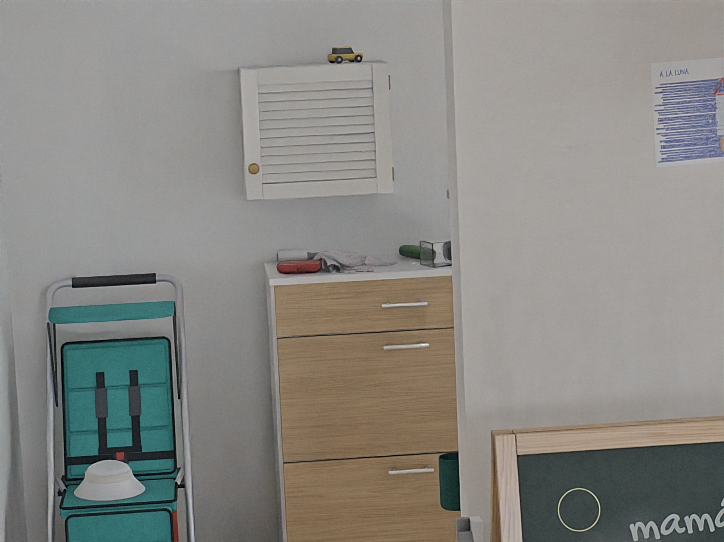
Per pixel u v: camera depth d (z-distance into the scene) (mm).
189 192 5682
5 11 5550
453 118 3617
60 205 5649
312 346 5421
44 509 5780
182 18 5605
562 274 3659
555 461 3398
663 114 3632
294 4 5632
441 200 5764
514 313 3661
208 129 5660
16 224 5644
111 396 5440
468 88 3588
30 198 5637
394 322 5435
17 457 5623
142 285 5709
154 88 5626
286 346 5413
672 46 3615
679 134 3641
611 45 3603
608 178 3641
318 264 5444
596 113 3620
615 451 3409
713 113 3642
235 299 5744
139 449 5400
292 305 5398
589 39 3597
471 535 3673
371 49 5675
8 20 5554
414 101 5711
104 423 5414
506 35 3580
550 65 3597
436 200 5762
